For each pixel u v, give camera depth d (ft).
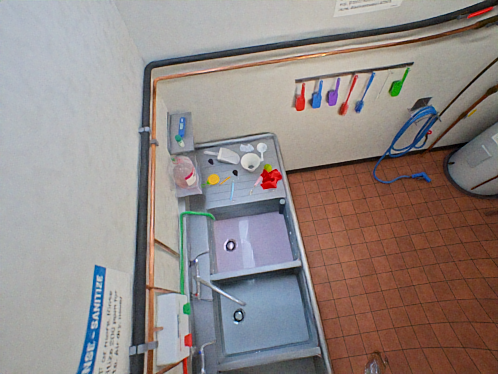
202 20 4.454
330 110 7.079
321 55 5.243
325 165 9.874
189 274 5.647
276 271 5.994
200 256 5.998
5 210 1.748
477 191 9.175
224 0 4.221
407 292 8.120
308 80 5.983
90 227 2.559
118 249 3.017
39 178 2.027
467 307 7.915
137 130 4.145
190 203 6.643
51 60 2.403
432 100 7.344
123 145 3.568
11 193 1.798
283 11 4.522
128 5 4.085
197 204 6.621
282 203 6.560
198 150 7.320
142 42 4.634
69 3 2.892
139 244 3.389
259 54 5.216
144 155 3.977
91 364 2.312
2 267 1.699
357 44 5.341
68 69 2.609
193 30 4.585
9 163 1.823
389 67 5.988
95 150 2.860
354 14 4.759
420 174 9.687
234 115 6.678
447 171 9.602
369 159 9.976
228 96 6.079
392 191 9.572
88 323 2.311
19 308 1.774
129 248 3.283
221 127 7.020
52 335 1.977
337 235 8.986
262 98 6.297
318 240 8.945
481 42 5.887
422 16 5.035
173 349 3.539
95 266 2.523
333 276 8.432
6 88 1.933
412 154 10.142
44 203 2.035
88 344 2.289
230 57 5.178
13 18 2.180
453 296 8.031
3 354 1.718
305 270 5.711
